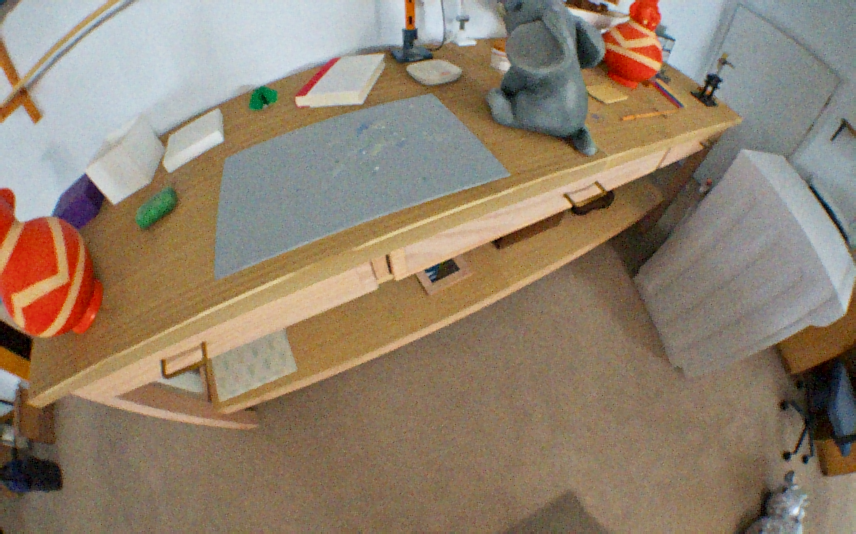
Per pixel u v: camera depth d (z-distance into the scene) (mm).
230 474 795
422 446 930
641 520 684
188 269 292
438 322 897
